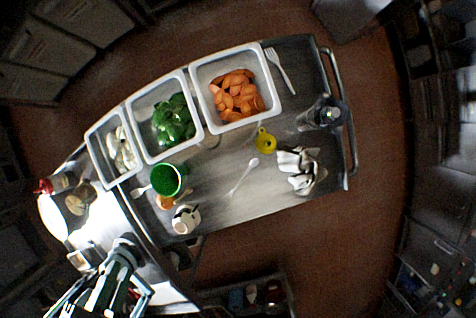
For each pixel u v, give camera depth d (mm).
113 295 152
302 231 1576
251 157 426
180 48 838
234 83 307
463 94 500
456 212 848
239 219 494
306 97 374
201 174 429
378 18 521
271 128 400
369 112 1169
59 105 753
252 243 1573
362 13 515
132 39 712
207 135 391
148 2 492
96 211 436
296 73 346
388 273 2168
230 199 463
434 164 998
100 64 729
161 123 324
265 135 380
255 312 1706
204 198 457
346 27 697
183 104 327
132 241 452
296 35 284
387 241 1826
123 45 715
